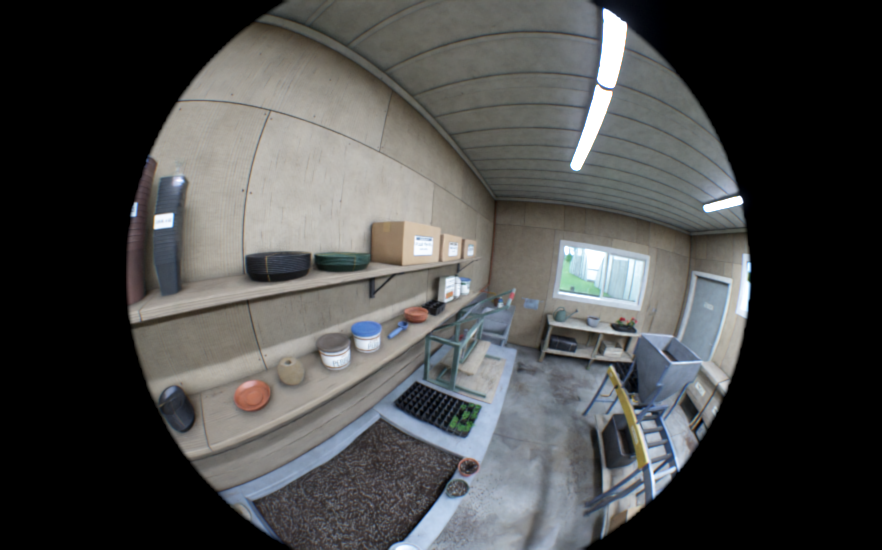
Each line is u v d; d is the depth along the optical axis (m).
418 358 1.472
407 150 1.009
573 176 1.719
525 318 3.376
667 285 1.706
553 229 2.948
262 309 0.452
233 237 0.333
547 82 0.548
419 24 0.283
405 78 0.698
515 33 0.268
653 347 0.661
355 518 0.222
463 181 1.869
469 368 1.249
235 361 0.328
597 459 0.705
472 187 2.147
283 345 0.525
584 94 0.504
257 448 0.263
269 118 0.302
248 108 0.206
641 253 2.054
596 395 1.360
